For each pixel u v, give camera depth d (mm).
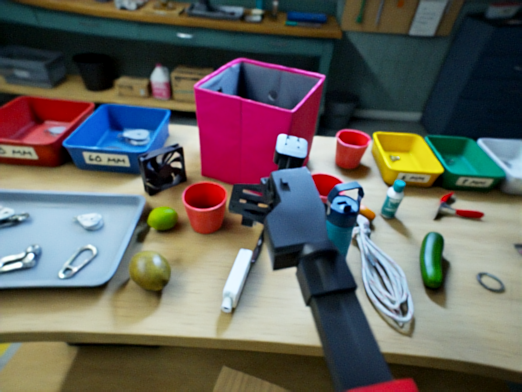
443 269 771
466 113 2836
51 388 1129
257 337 611
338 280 294
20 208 828
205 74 2821
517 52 2541
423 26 2807
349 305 284
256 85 1038
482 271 776
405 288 693
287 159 477
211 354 1226
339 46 2968
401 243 826
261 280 708
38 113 1146
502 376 628
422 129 3250
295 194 354
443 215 922
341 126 3105
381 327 646
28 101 1120
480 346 636
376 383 246
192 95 2877
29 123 1134
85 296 656
